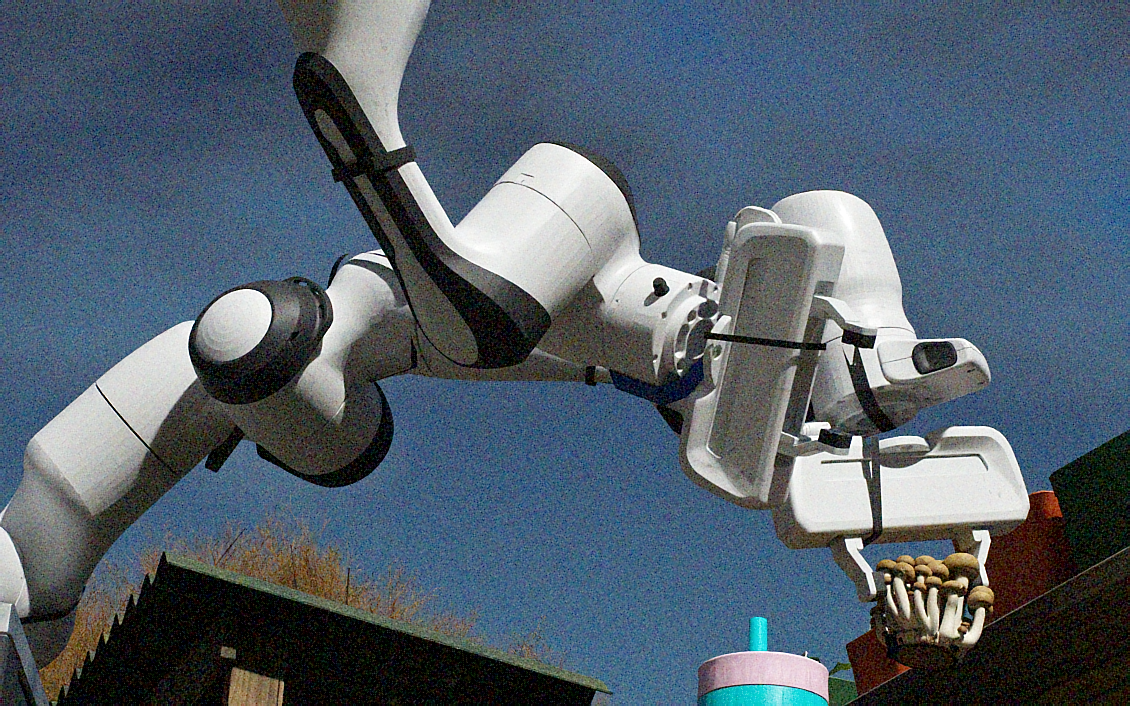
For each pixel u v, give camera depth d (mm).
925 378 1784
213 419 2046
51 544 2074
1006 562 1977
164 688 3600
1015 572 1966
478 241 1699
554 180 1730
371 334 1997
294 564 36800
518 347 1706
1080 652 1896
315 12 1658
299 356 1961
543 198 1723
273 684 3326
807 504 1743
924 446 1794
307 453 2031
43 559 2075
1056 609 1819
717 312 1768
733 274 1723
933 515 1780
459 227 1726
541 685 3462
